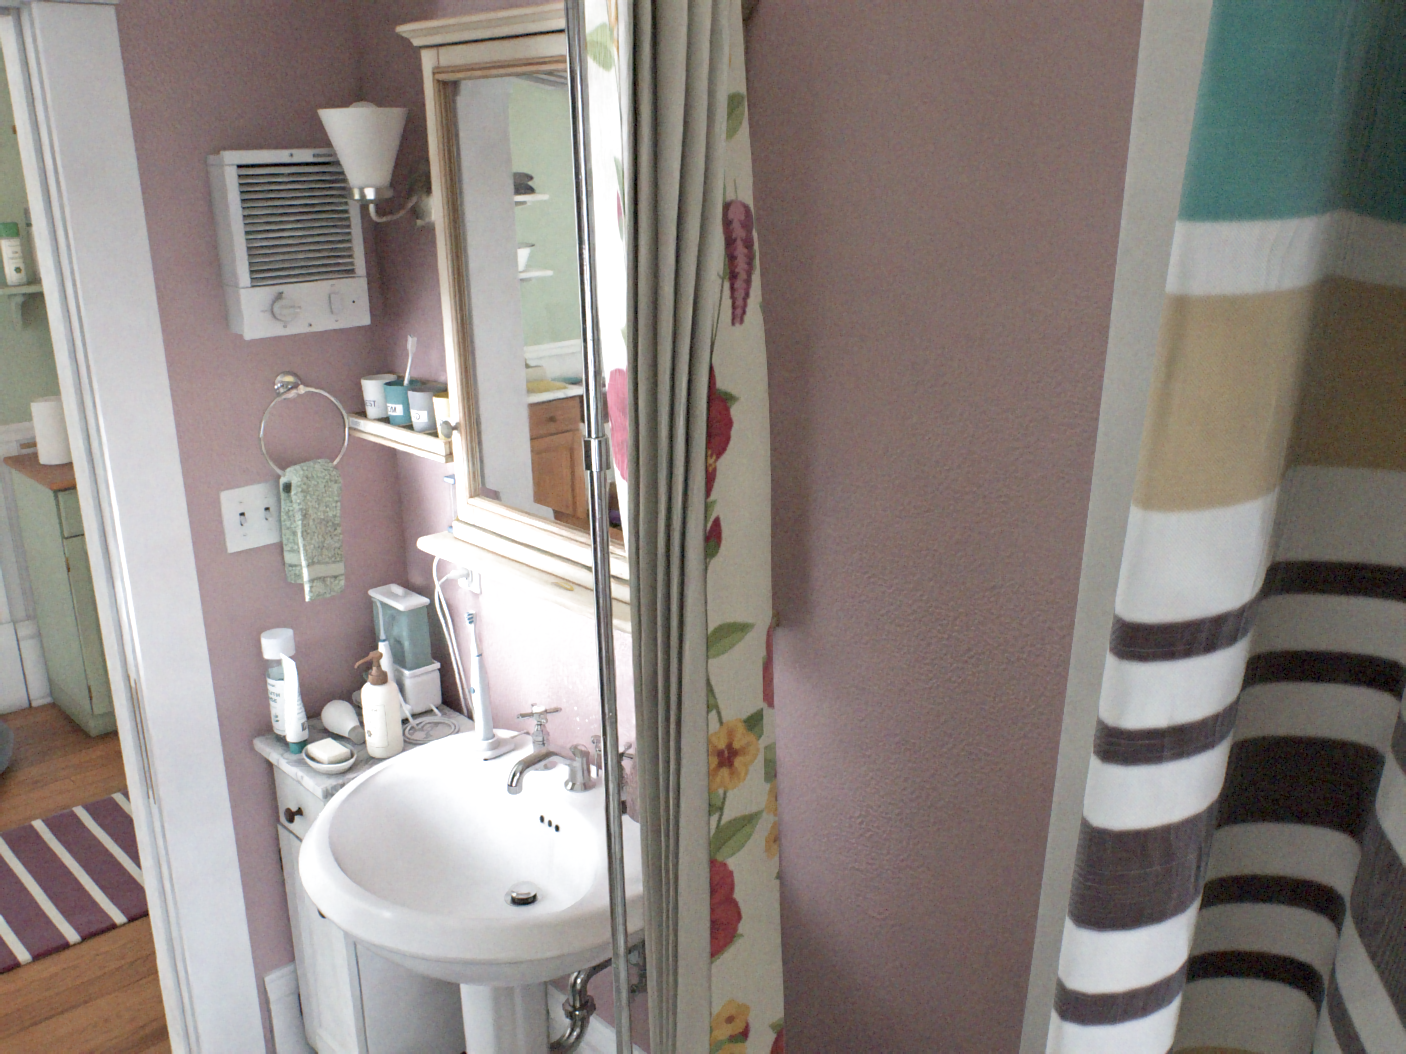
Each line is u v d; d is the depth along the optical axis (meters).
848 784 1.724
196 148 2.094
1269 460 0.360
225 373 2.201
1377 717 0.441
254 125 2.150
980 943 1.609
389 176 2.096
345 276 2.247
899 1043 1.760
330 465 2.295
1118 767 0.371
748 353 1.238
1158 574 0.354
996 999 1.609
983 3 1.325
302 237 2.164
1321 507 0.418
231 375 2.209
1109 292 1.290
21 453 4.273
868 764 1.688
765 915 1.462
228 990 2.420
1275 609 0.423
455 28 1.786
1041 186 1.321
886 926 1.729
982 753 1.540
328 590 2.305
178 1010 2.423
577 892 1.972
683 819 1.327
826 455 1.625
